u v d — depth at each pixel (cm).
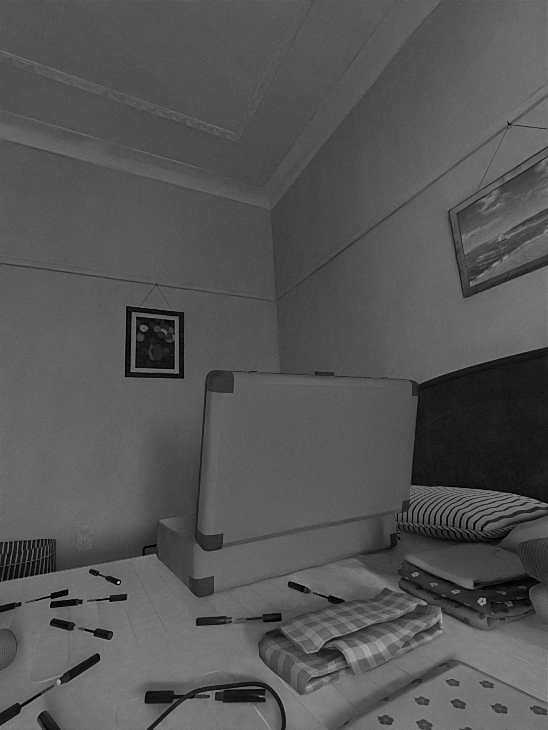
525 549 52.7
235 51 213.3
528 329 141.3
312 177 281.1
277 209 330.0
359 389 95.9
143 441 252.6
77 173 268.1
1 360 225.0
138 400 256.4
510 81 151.5
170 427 262.6
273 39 208.1
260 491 83.5
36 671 58.2
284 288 307.8
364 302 223.7
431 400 170.5
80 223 262.1
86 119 251.2
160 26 198.5
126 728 45.2
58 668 58.7
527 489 133.0
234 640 64.1
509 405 139.7
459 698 45.9
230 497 80.0
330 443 92.3
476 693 46.6
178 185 302.6
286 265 311.1
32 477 220.5
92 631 68.6
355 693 49.0
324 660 52.7
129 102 239.9
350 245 237.1
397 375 198.2
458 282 168.5
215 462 78.1
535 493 130.6
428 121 187.2
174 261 288.8
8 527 210.9
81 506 228.9
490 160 157.5
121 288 266.2
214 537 78.6
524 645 57.6
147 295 273.8
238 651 60.6
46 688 53.8
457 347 167.5
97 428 241.4
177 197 301.0
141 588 90.7
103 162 277.6
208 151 284.4
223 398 77.8
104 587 92.9
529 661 53.6
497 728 41.2
